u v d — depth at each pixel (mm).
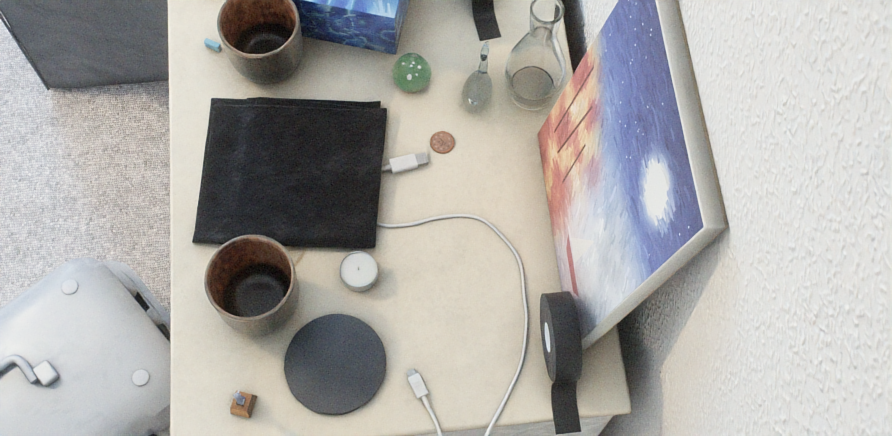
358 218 1109
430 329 1075
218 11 1214
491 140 1159
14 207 1979
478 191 1135
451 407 1045
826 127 608
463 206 1128
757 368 758
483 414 1043
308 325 1067
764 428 756
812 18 615
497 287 1094
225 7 1124
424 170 1143
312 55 1195
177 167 1138
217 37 1201
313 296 1085
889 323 556
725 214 791
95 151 2027
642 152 887
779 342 711
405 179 1139
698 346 896
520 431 1148
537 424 1122
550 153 1117
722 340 830
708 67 804
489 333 1075
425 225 1119
